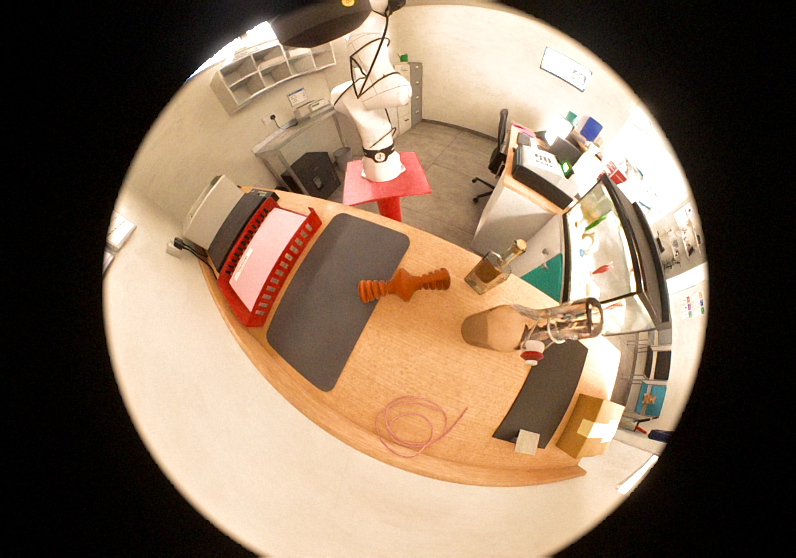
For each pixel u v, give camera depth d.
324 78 0.650
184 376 0.074
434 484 0.165
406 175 0.552
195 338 0.147
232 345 0.242
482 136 2.006
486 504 0.106
